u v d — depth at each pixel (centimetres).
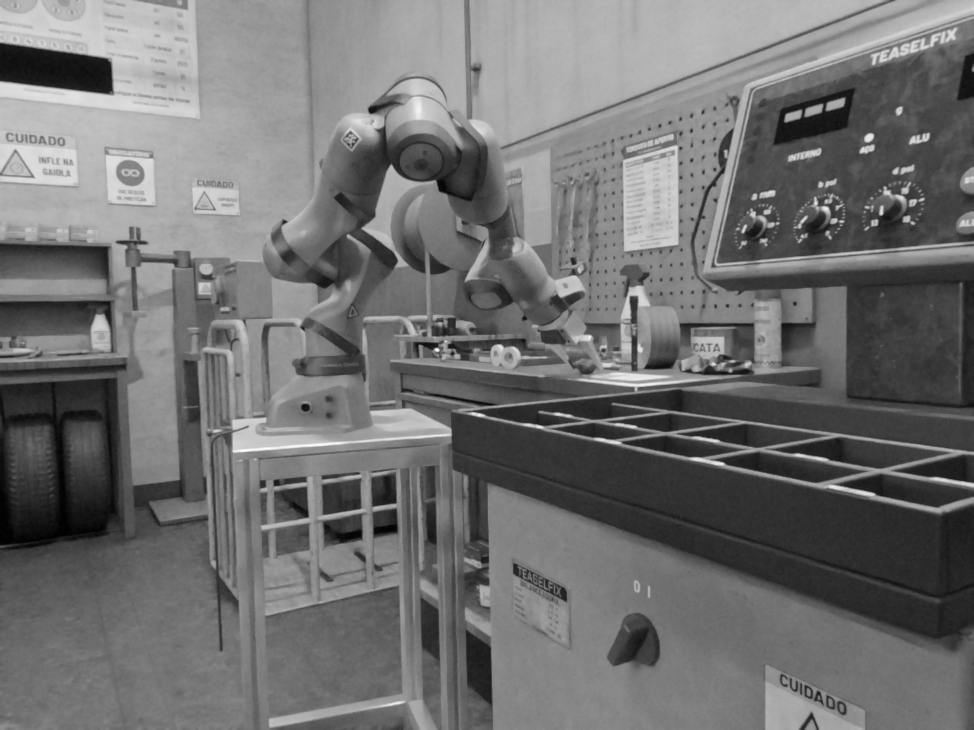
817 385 165.3
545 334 153.0
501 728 88.8
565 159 236.1
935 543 41.4
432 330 253.4
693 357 154.5
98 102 388.1
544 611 79.6
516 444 77.5
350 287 139.5
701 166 188.6
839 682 50.2
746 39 177.0
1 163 367.1
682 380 141.5
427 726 157.4
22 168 371.8
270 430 135.0
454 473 132.1
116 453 393.0
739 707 57.6
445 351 210.8
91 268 389.8
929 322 83.4
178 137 409.4
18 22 368.6
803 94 96.7
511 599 85.4
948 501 52.6
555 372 167.2
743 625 56.9
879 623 47.5
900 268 80.5
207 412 290.1
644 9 205.3
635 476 62.1
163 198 406.6
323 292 444.8
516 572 84.0
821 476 61.1
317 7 429.3
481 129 123.8
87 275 388.9
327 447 124.7
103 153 390.6
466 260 259.5
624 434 81.5
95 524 347.3
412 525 166.3
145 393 405.6
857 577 45.5
